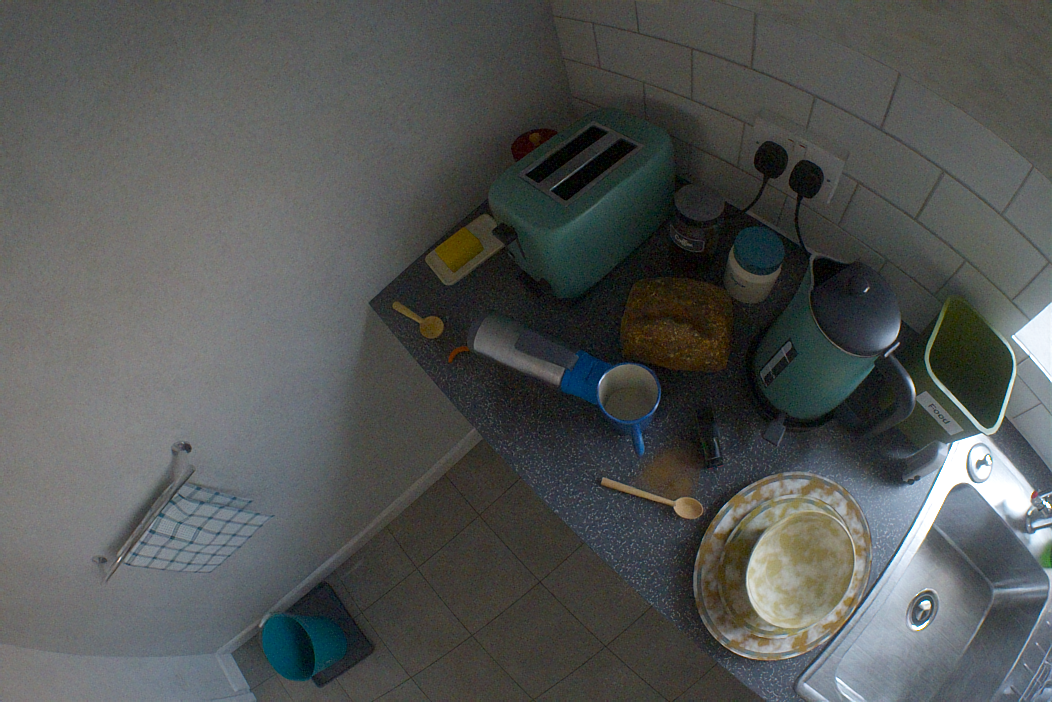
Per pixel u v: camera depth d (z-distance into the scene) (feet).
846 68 1.124
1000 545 0.980
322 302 2.415
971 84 0.280
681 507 1.636
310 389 2.751
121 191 1.230
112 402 1.637
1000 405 0.916
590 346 2.134
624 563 1.597
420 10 1.688
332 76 1.644
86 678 1.706
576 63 2.406
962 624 1.045
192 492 2.207
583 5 1.939
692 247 1.955
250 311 2.081
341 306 2.539
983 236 0.986
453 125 2.287
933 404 1.149
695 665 3.203
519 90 2.424
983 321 1.077
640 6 1.685
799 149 1.523
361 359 2.944
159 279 1.581
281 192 1.833
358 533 4.583
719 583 1.383
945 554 1.364
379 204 2.292
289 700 3.760
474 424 2.093
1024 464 1.011
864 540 1.249
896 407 1.041
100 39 0.799
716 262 2.164
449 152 2.394
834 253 1.883
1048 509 0.701
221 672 3.768
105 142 1.063
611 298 2.232
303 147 1.774
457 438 4.777
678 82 1.931
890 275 1.613
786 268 2.029
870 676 1.194
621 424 1.638
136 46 0.938
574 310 2.256
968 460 1.203
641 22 1.771
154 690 2.495
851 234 1.696
